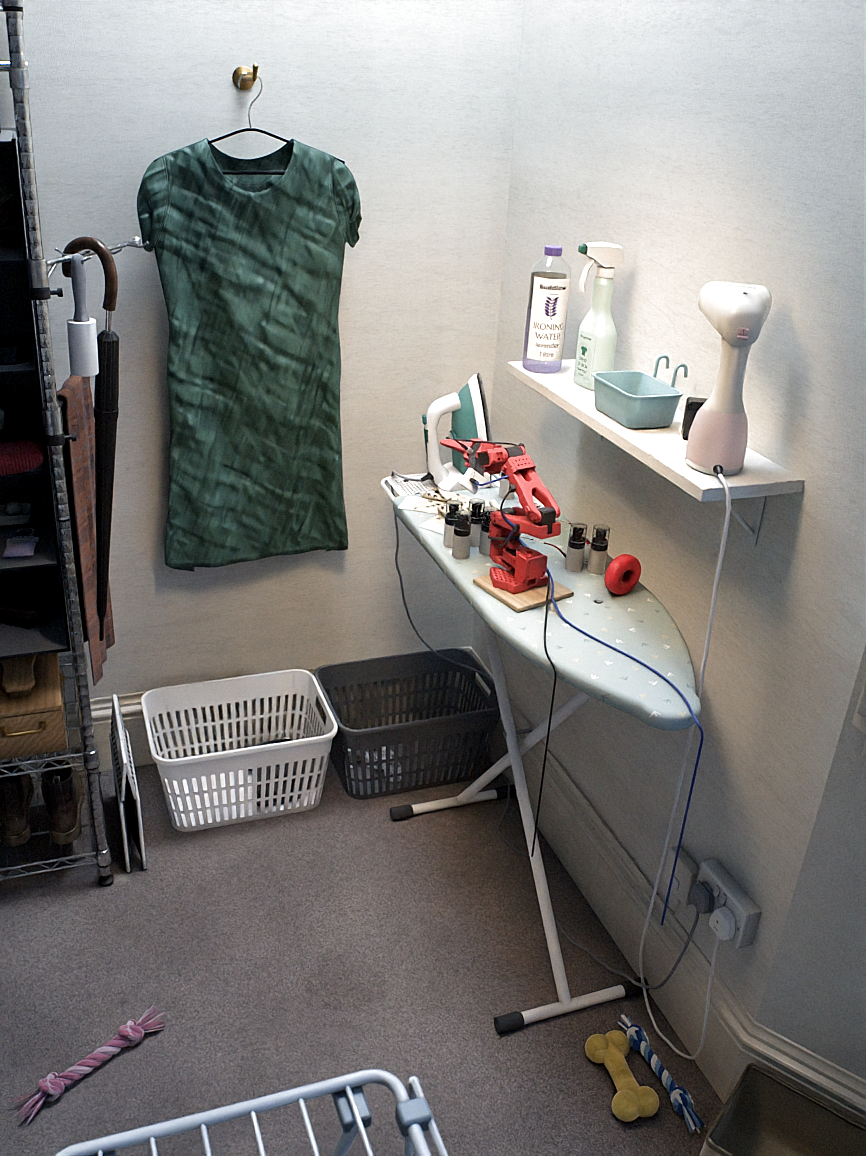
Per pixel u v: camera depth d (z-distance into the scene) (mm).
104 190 2148
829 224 1468
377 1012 2093
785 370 1596
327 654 2858
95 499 2211
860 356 1442
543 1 2187
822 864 1659
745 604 1758
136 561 2542
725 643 1825
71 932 2235
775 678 1702
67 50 2010
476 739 2724
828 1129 1778
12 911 2279
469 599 1950
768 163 1576
